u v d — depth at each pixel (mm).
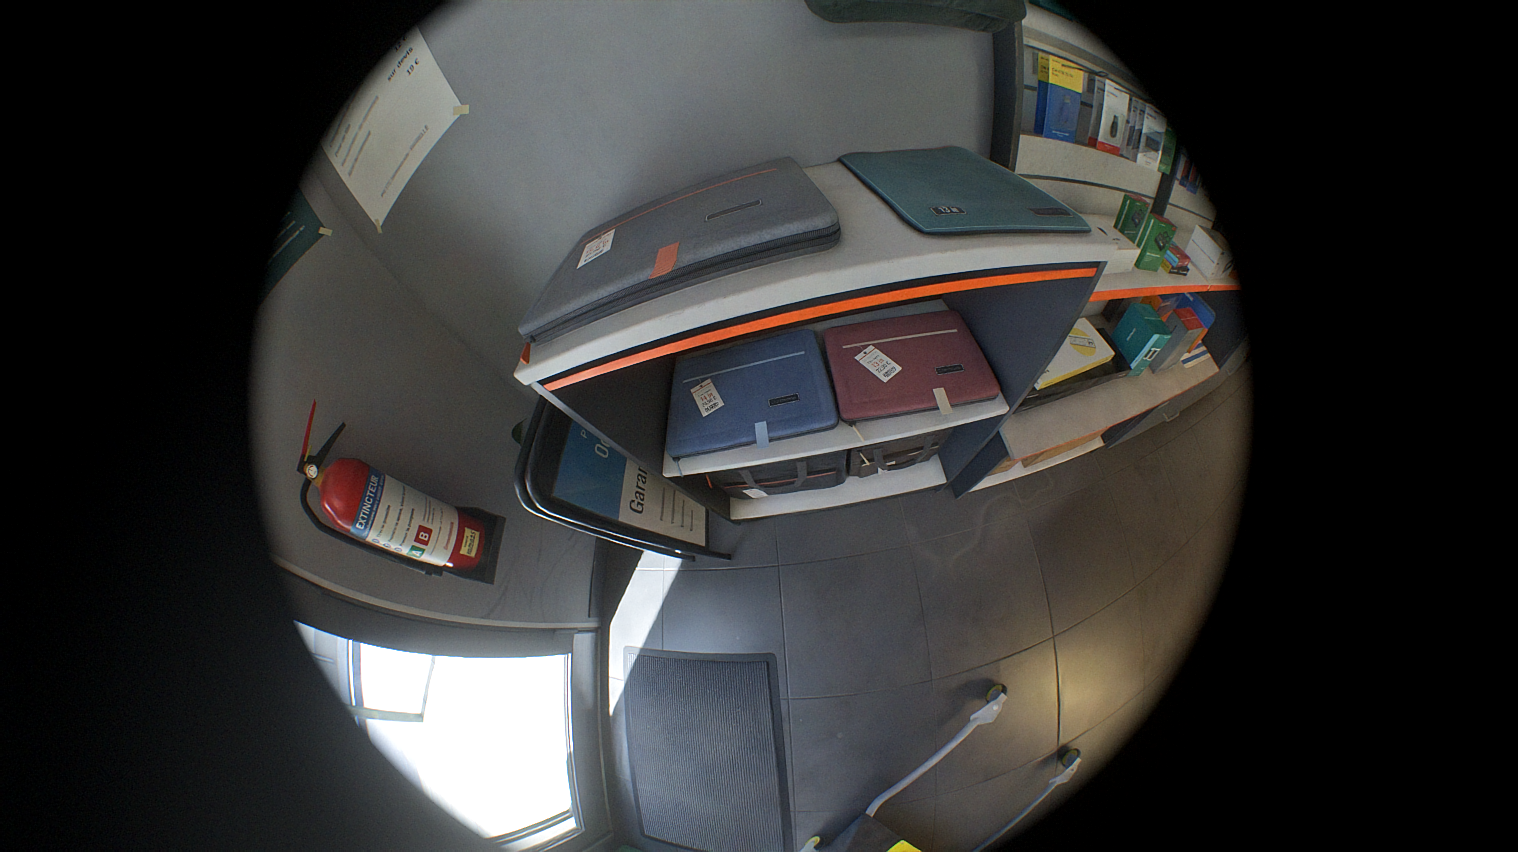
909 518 888
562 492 436
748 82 300
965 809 256
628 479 611
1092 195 318
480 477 662
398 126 169
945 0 97
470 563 461
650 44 234
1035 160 311
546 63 217
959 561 760
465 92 197
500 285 537
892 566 825
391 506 312
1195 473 404
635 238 307
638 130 346
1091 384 484
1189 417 510
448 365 606
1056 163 298
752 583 919
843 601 811
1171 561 349
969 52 204
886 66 262
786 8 200
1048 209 195
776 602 865
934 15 130
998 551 727
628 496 596
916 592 757
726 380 634
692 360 703
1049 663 458
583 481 488
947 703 530
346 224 239
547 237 473
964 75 242
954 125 322
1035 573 639
